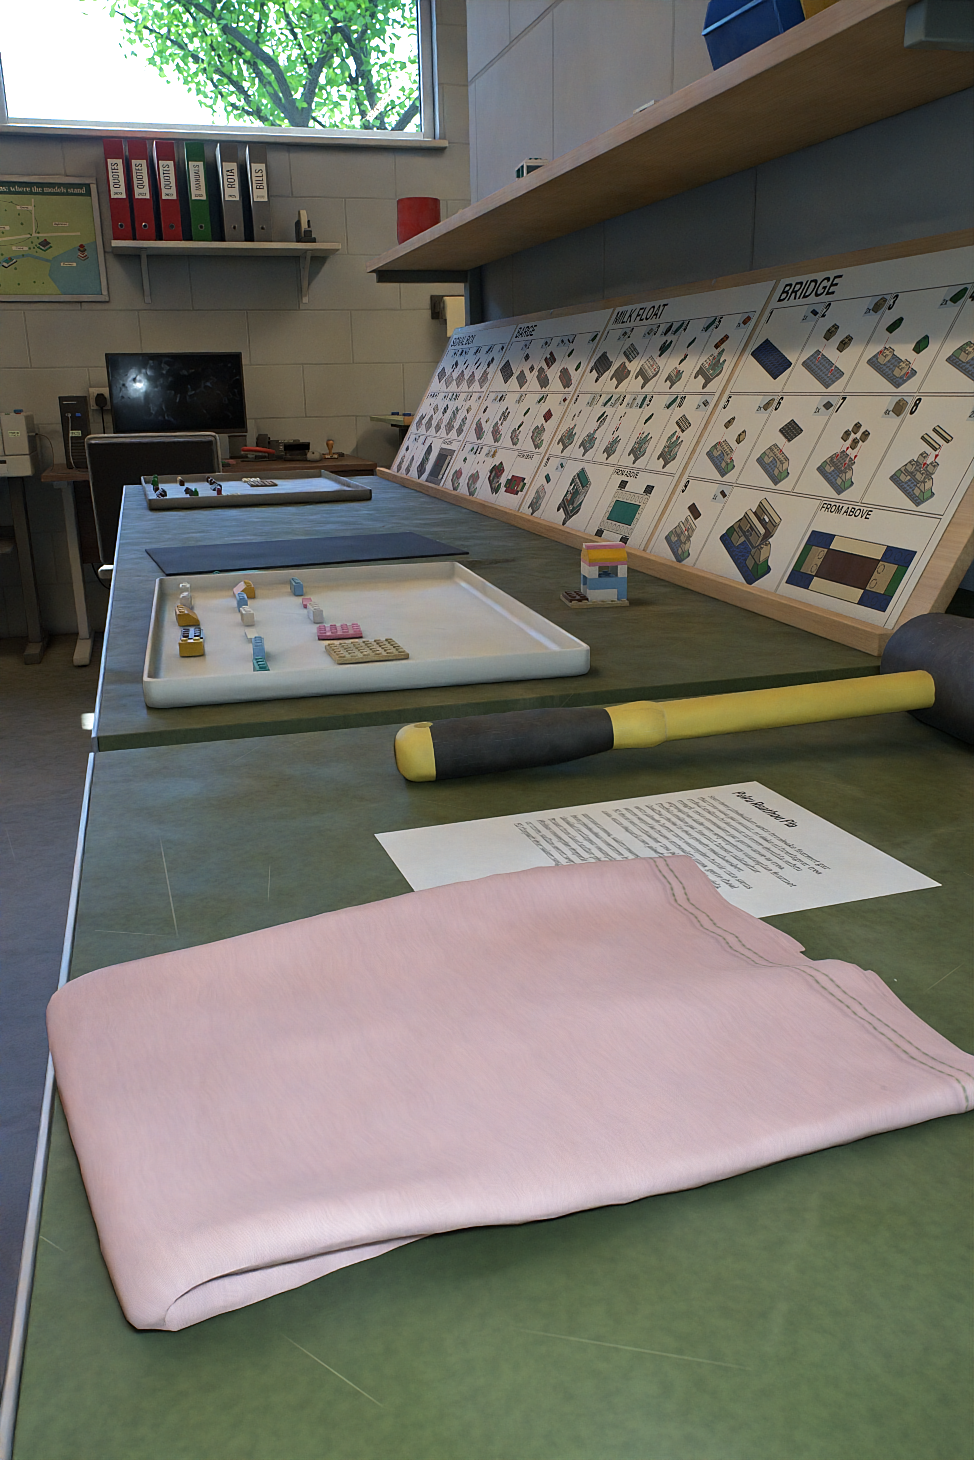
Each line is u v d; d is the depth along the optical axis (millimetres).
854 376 975
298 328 5264
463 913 381
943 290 910
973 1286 244
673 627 890
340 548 1340
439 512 1717
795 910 415
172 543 1435
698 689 732
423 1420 215
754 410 1108
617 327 1528
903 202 1060
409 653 810
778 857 461
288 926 367
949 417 843
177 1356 231
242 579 1074
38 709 4090
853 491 913
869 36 776
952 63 851
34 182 4846
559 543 1363
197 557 1292
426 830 496
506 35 2053
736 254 1355
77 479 4458
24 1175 1665
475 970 355
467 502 1749
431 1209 247
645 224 1581
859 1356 227
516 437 1734
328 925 368
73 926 416
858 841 475
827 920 407
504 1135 275
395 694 716
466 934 374
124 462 3925
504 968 355
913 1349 229
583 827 496
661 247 1541
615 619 925
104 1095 291
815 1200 270
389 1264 253
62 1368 229
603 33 1657
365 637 864
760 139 1102
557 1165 263
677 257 1499
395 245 5281
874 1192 272
